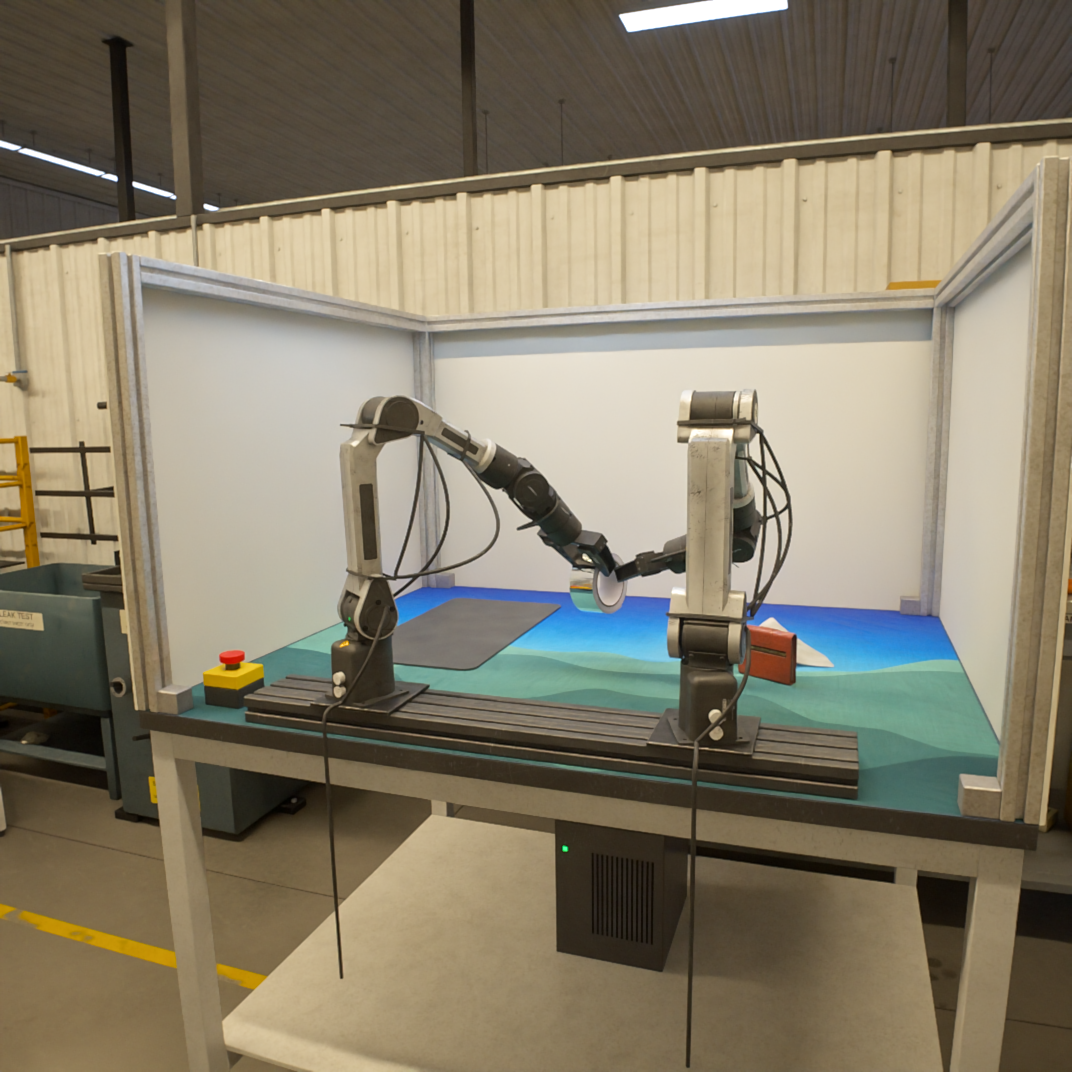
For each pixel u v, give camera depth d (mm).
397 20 6656
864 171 2398
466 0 5772
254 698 1247
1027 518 857
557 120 9117
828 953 1671
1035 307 832
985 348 1345
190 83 3099
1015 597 894
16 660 2952
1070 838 2148
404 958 1686
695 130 9497
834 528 1899
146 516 1281
